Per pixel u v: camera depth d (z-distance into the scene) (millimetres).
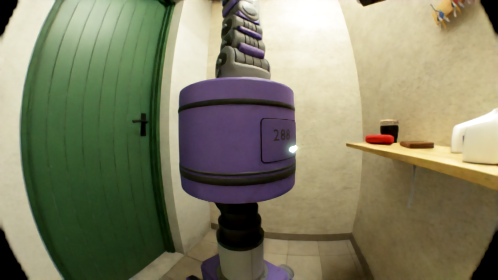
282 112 343
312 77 1120
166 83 952
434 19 200
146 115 914
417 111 415
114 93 671
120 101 715
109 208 594
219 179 301
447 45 194
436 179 294
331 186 1076
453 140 167
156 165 935
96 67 540
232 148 302
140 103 861
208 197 309
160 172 948
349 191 1032
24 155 187
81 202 446
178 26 945
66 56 366
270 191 321
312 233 1102
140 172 846
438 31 211
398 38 447
